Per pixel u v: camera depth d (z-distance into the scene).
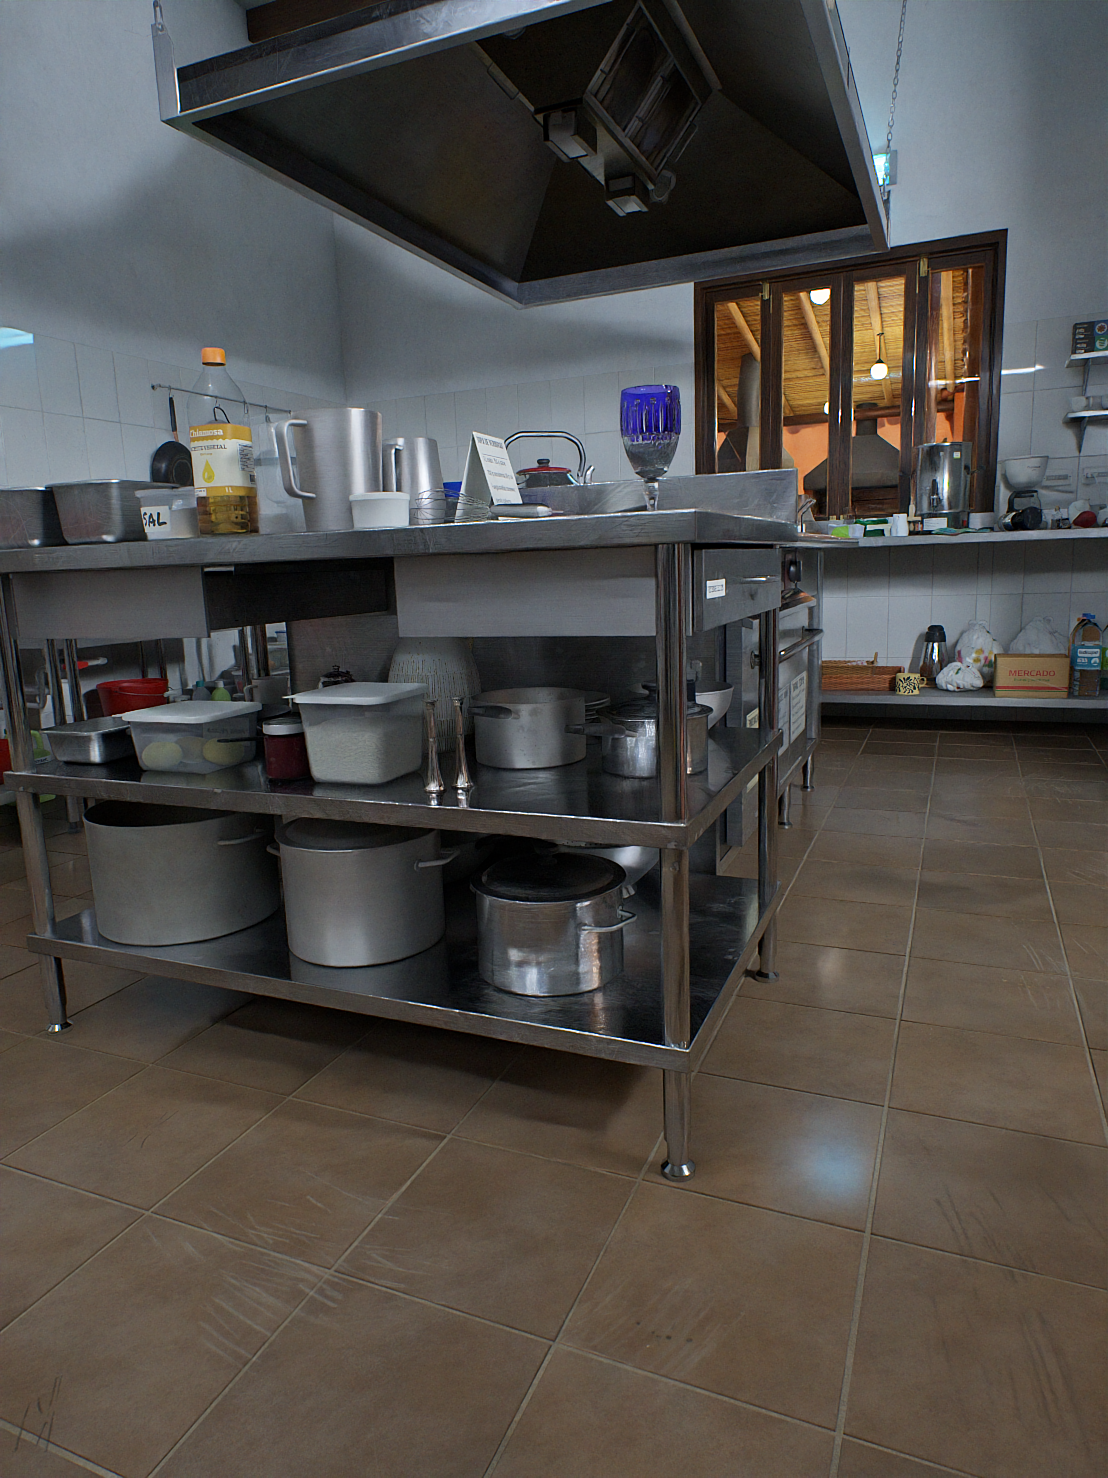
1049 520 4.381
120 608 1.613
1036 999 1.790
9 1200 1.321
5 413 3.752
